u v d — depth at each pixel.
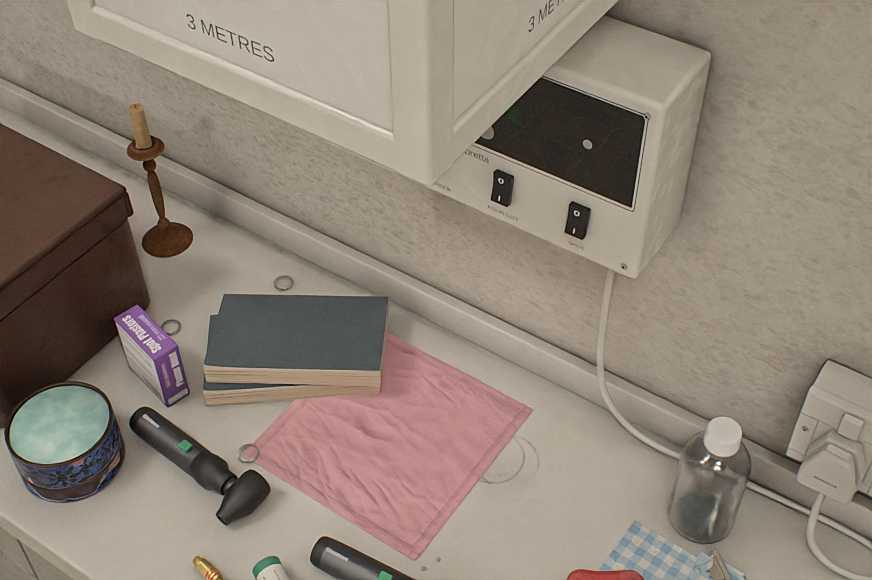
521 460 1.096
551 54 0.643
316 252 1.269
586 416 1.133
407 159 0.575
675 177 0.873
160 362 1.098
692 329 1.020
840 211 0.851
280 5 0.564
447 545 1.031
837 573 1.006
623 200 0.850
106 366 1.182
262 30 0.584
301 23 0.563
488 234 1.103
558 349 1.142
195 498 1.068
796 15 0.774
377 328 1.157
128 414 1.138
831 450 0.916
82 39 1.311
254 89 0.614
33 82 1.438
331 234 1.260
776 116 0.832
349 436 1.116
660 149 0.807
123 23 0.648
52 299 1.098
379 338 1.147
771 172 0.865
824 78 0.791
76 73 1.364
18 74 1.448
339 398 1.149
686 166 0.888
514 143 0.880
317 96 0.591
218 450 1.107
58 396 1.082
